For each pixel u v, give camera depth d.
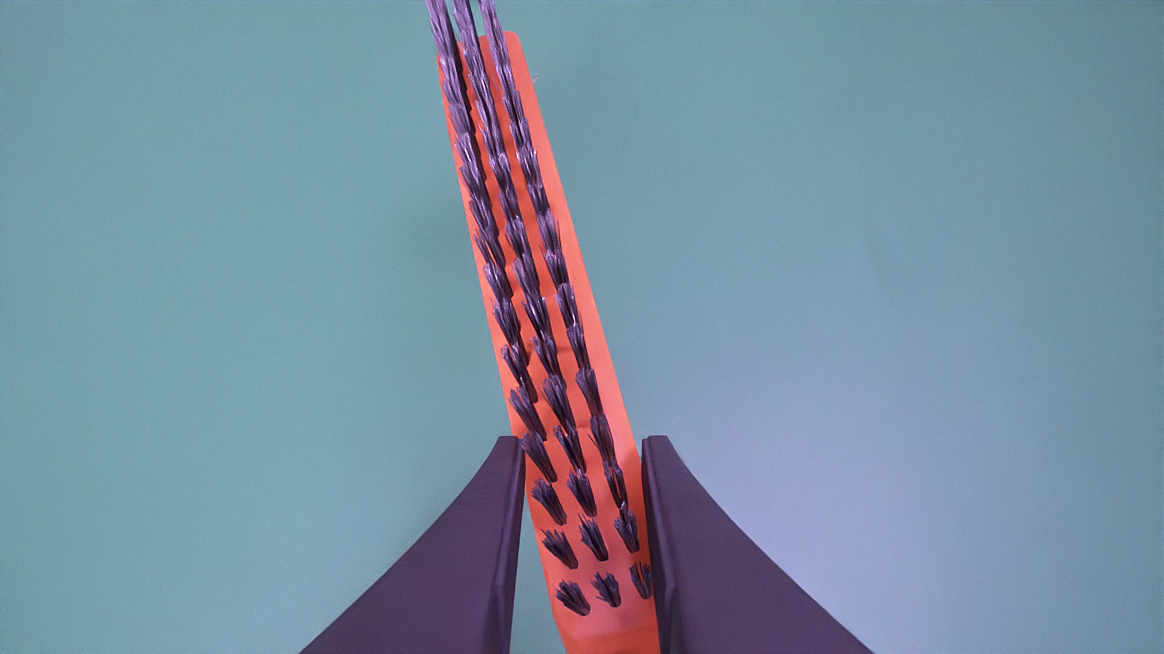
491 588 0.109
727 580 0.109
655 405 0.288
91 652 0.261
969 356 0.294
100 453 0.283
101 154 0.324
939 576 0.268
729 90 0.334
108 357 0.295
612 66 0.338
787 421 0.286
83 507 0.276
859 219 0.314
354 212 0.315
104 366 0.294
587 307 0.172
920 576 0.268
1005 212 0.315
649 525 0.135
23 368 0.293
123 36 0.344
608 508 0.155
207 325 0.299
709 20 0.346
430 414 0.287
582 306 0.172
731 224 0.313
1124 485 0.278
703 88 0.334
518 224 0.154
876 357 0.294
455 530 0.121
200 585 0.268
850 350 0.295
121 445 0.284
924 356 0.294
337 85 0.335
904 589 0.267
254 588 0.267
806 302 0.302
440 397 0.289
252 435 0.285
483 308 0.301
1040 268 0.306
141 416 0.287
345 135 0.327
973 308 0.301
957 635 0.262
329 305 0.302
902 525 0.274
